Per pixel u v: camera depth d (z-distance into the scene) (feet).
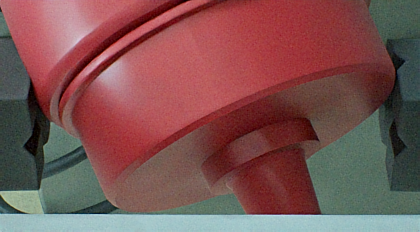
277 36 0.463
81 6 0.472
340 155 1.887
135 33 0.465
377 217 0.410
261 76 0.456
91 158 0.510
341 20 0.482
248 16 0.464
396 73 0.538
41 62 0.497
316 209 0.506
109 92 0.480
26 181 0.540
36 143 0.537
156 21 0.462
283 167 0.503
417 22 1.763
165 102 0.463
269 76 0.457
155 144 0.466
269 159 0.502
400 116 0.513
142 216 0.411
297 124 0.505
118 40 0.469
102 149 0.492
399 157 0.529
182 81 0.461
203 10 0.464
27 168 0.535
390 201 1.963
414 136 0.520
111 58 0.473
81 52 0.476
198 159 0.504
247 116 0.473
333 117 0.533
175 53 0.463
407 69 0.523
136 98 0.470
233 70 0.457
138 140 0.471
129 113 0.473
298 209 0.500
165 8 0.464
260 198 0.502
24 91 0.512
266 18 0.465
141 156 0.472
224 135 0.485
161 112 0.464
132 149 0.474
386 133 0.564
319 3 0.479
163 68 0.464
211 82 0.457
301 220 0.408
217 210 1.912
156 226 0.405
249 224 0.406
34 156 0.531
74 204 1.856
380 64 0.492
